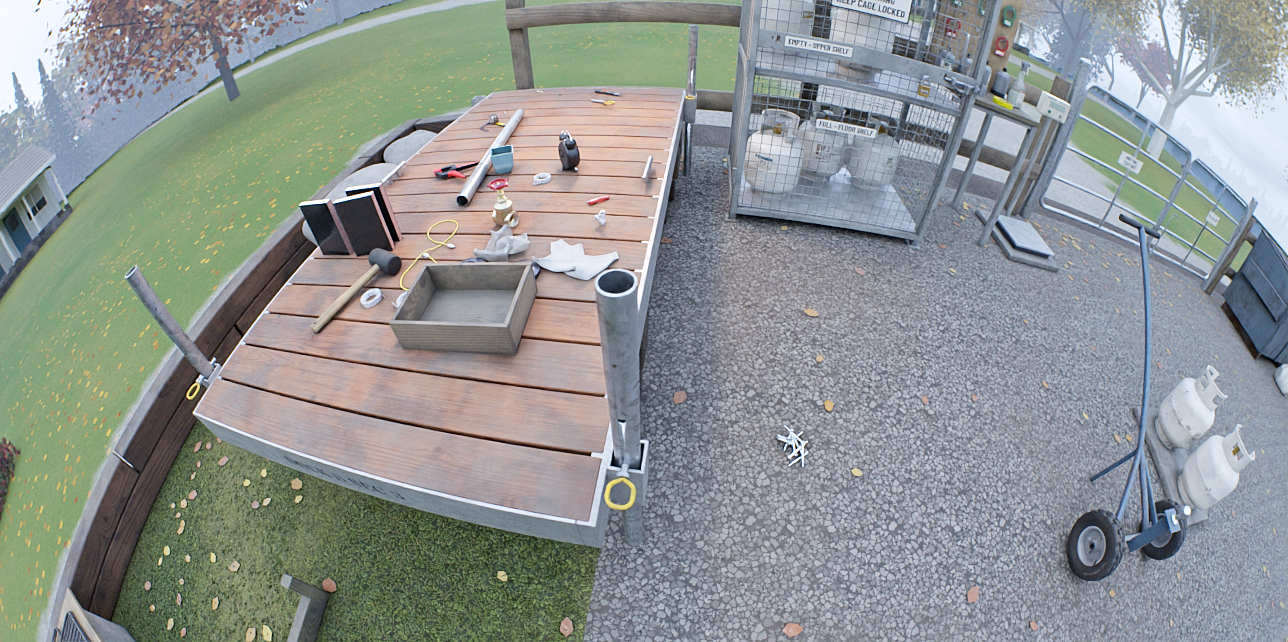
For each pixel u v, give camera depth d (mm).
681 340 1715
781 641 998
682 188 2522
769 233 2214
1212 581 676
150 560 928
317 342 991
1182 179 1710
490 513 755
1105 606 848
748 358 1653
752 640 1005
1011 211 2372
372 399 874
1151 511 882
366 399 874
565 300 1085
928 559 1108
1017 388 1527
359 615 998
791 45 1522
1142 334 1768
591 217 1325
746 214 2214
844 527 1206
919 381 1568
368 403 867
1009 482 1246
